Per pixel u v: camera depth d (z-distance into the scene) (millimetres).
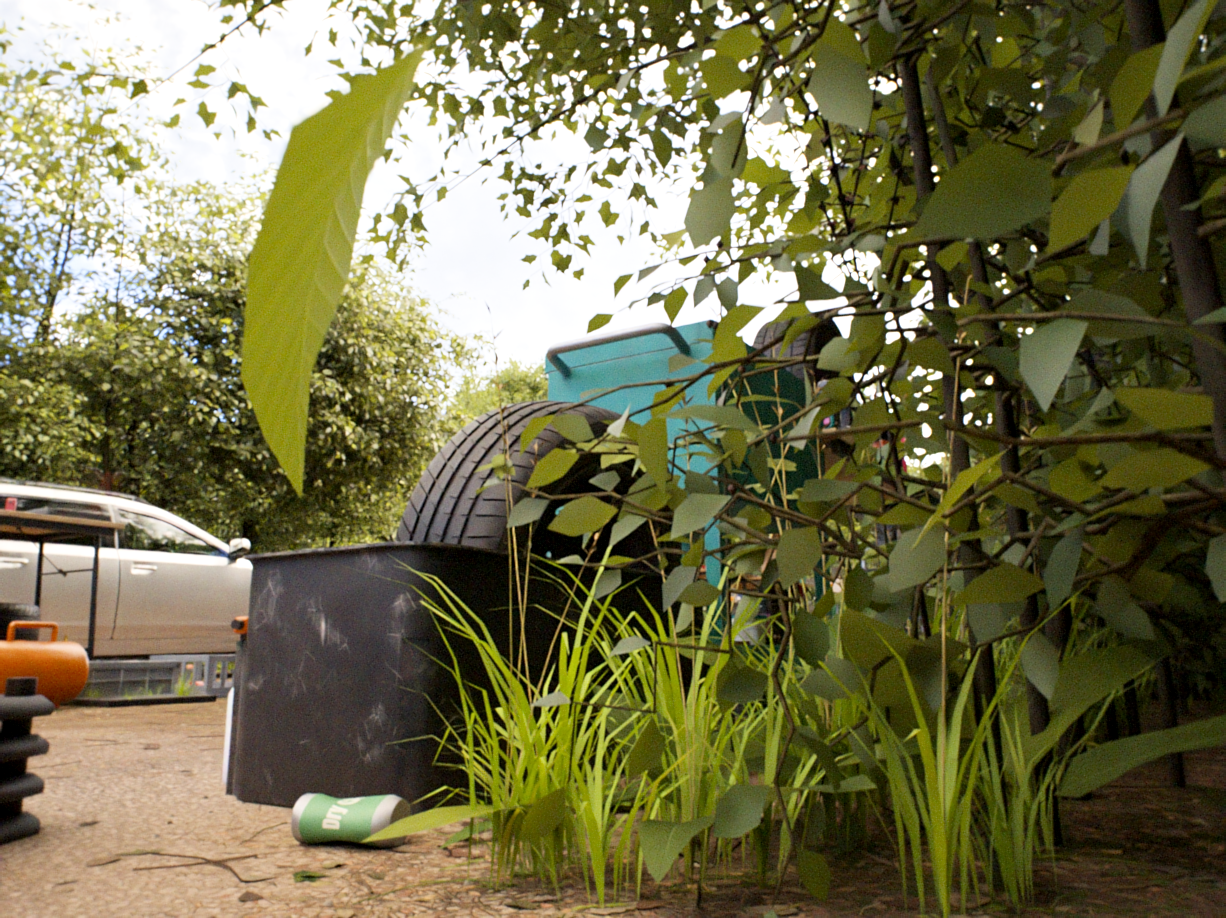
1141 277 782
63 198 10565
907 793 745
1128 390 410
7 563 6156
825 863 625
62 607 6406
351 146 175
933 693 750
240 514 13552
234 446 11630
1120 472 500
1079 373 1097
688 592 730
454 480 1381
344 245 210
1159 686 1354
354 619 1198
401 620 1160
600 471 1519
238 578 7647
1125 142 680
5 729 1050
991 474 1069
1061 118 1429
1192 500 566
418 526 1373
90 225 10958
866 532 1440
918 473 26932
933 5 836
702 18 5388
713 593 722
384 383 13840
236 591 7605
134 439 12365
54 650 3406
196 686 4183
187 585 7234
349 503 13515
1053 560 625
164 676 4040
